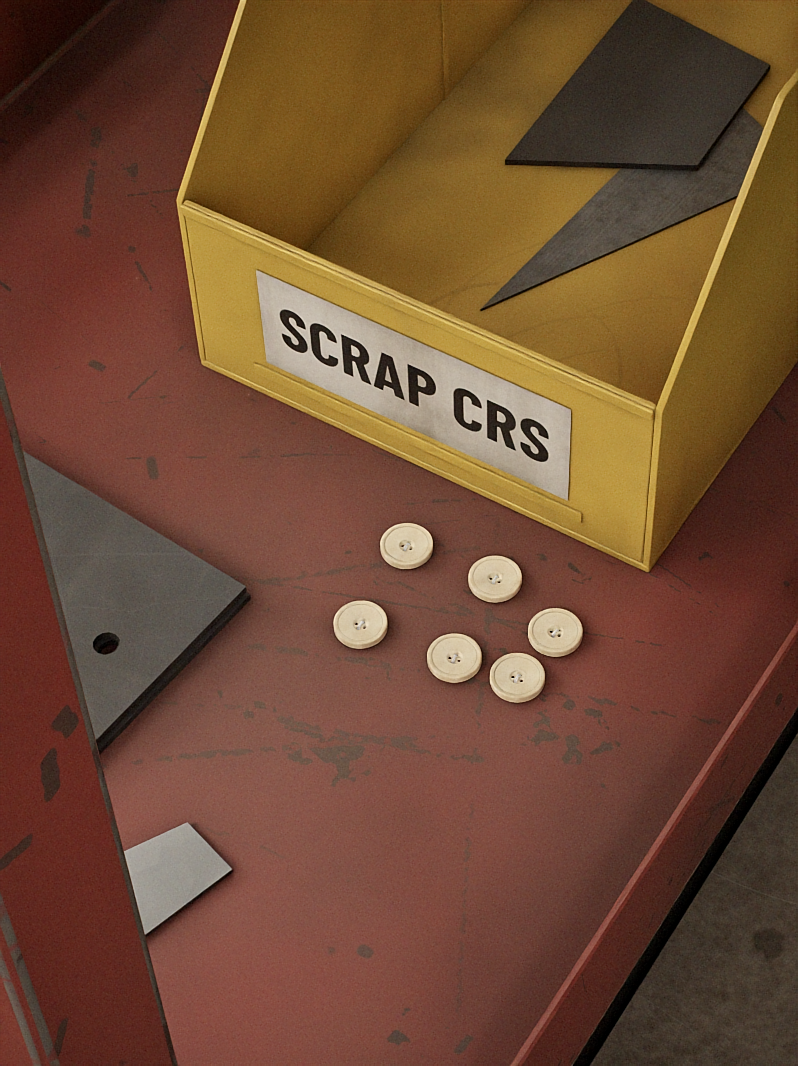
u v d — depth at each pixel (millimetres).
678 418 824
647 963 960
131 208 1009
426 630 864
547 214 993
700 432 857
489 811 815
